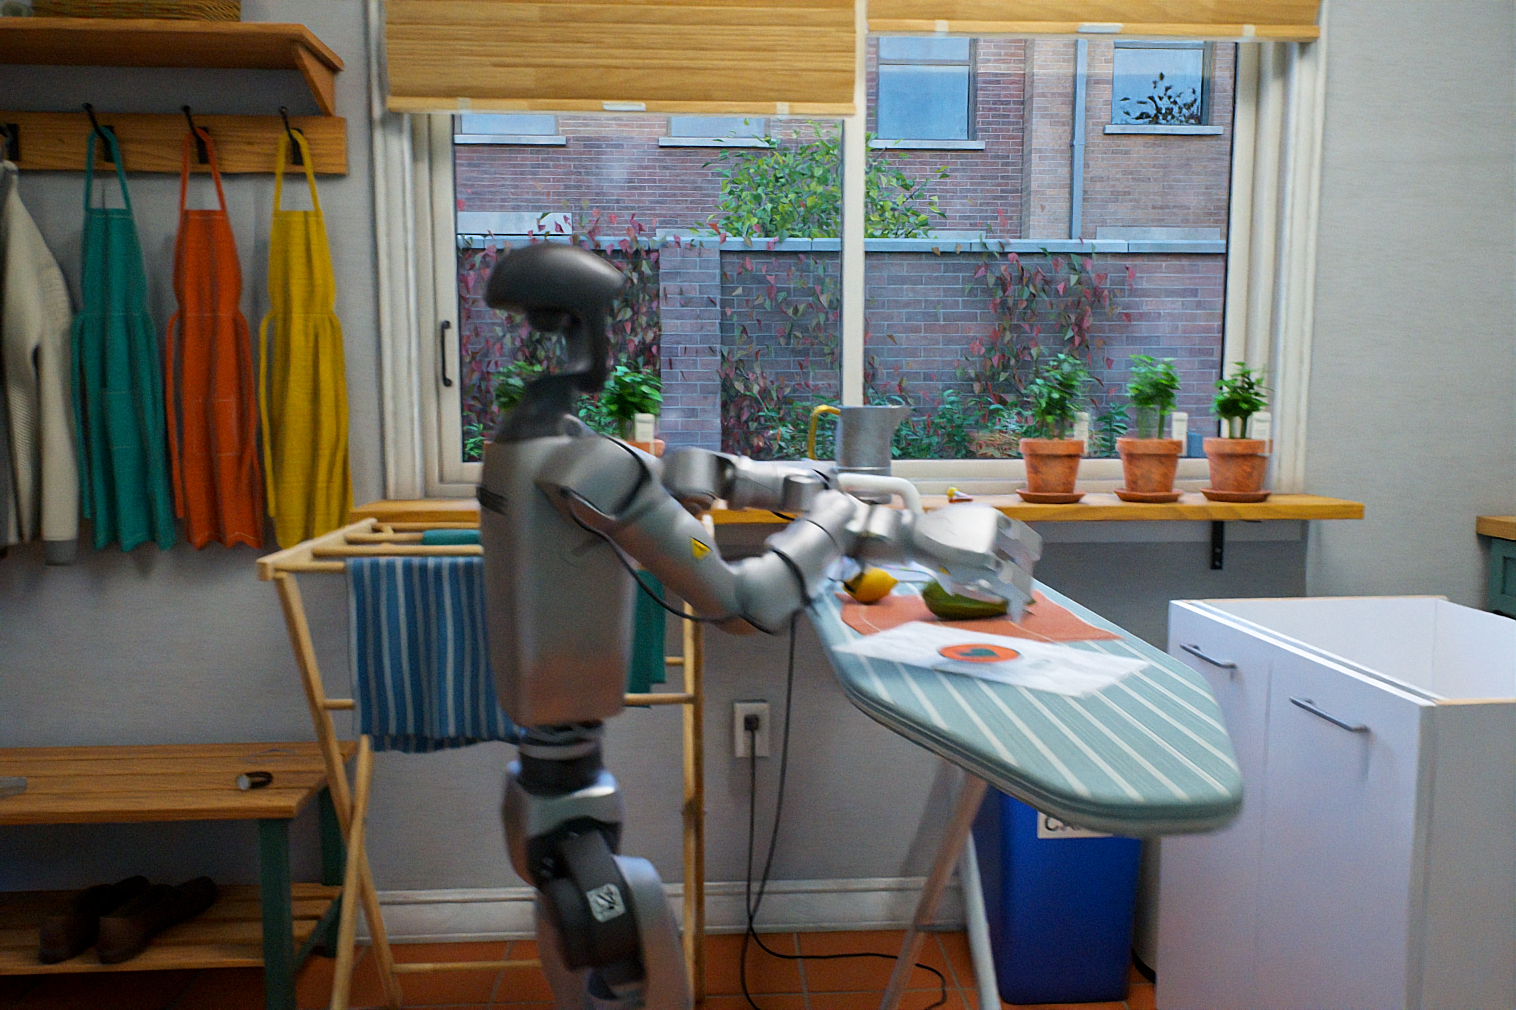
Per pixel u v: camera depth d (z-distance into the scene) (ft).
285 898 6.332
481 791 7.522
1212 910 5.531
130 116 6.877
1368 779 4.303
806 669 7.559
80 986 7.028
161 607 7.271
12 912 6.967
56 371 6.713
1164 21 7.125
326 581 7.313
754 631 3.405
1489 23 7.352
